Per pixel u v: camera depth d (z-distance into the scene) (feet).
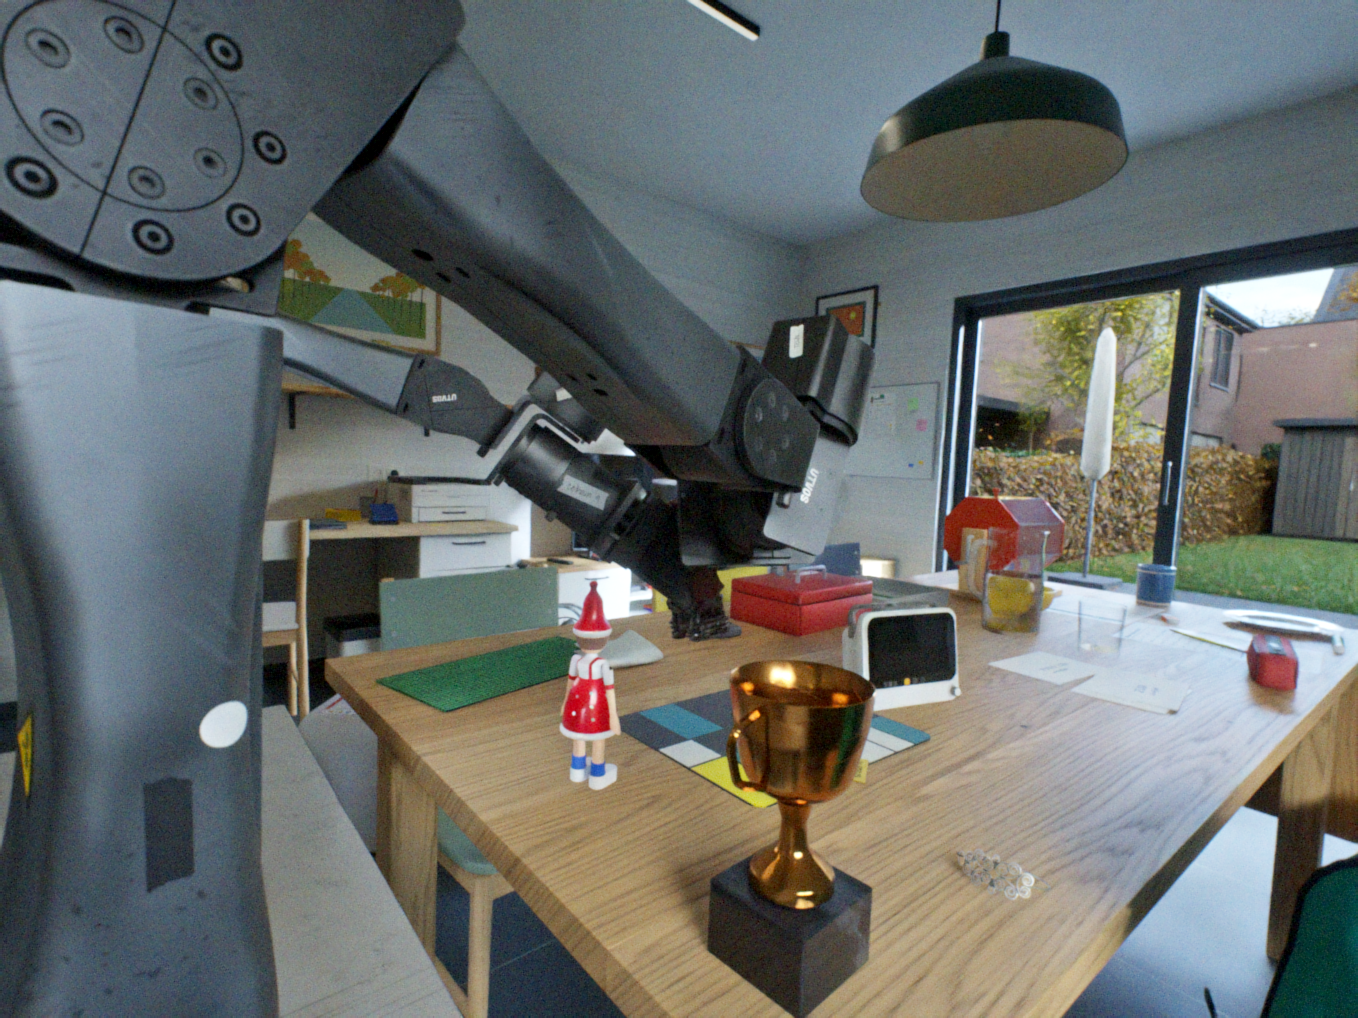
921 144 4.312
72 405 0.458
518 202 0.716
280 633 7.686
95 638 0.477
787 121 10.850
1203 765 2.542
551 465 1.883
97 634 0.478
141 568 0.492
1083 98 3.316
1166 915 5.587
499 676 3.171
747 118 10.803
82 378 0.461
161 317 0.490
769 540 1.377
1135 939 5.279
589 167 12.839
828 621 4.344
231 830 0.553
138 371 0.482
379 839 3.386
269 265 0.546
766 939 1.342
